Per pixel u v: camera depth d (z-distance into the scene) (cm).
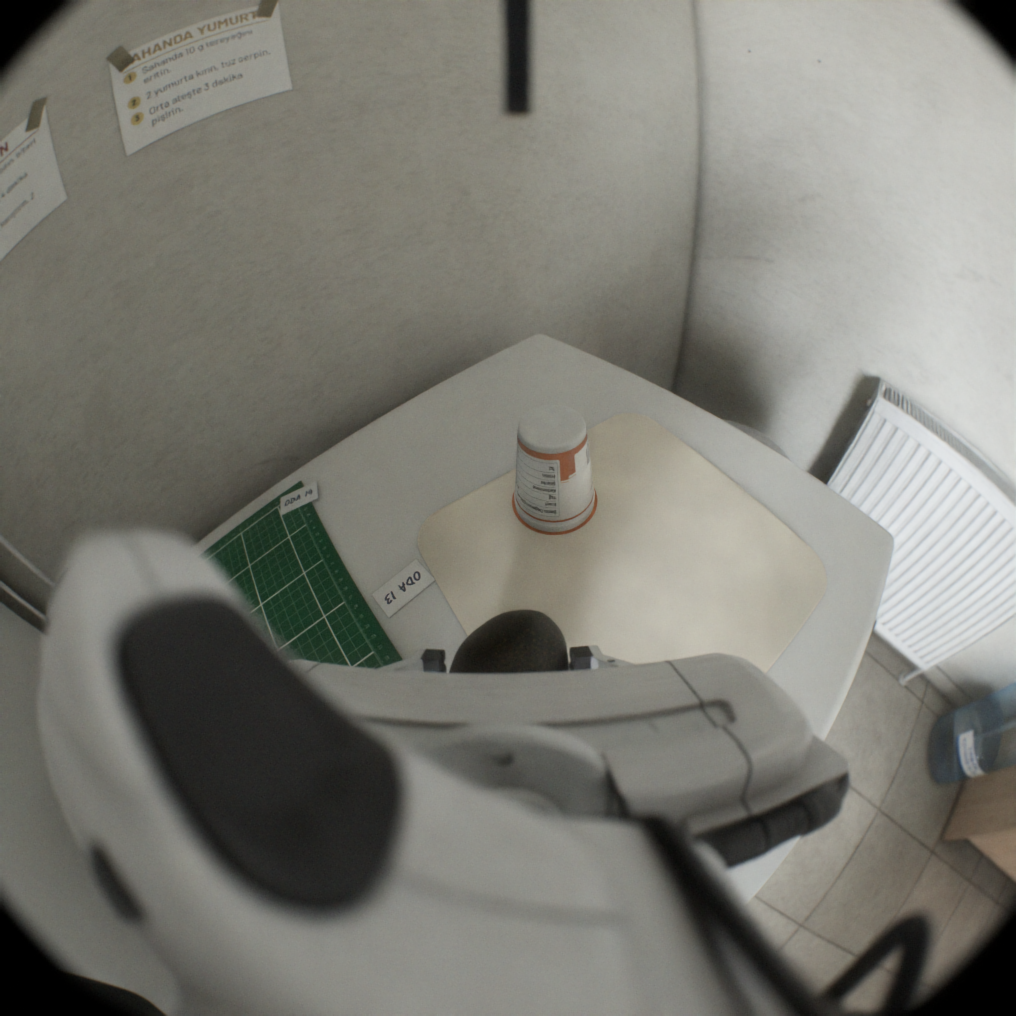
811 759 6.7
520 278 52.8
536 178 43.1
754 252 66.4
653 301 79.8
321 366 40.8
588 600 24.6
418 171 33.4
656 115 45.7
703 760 6.9
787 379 79.0
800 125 36.3
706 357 96.9
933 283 34.0
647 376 97.5
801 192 47.5
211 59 10.4
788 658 19.3
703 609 22.8
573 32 27.3
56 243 10.8
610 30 28.7
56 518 21.7
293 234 29.4
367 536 30.4
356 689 11.4
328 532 31.1
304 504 33.3
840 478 68.1
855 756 60.2
